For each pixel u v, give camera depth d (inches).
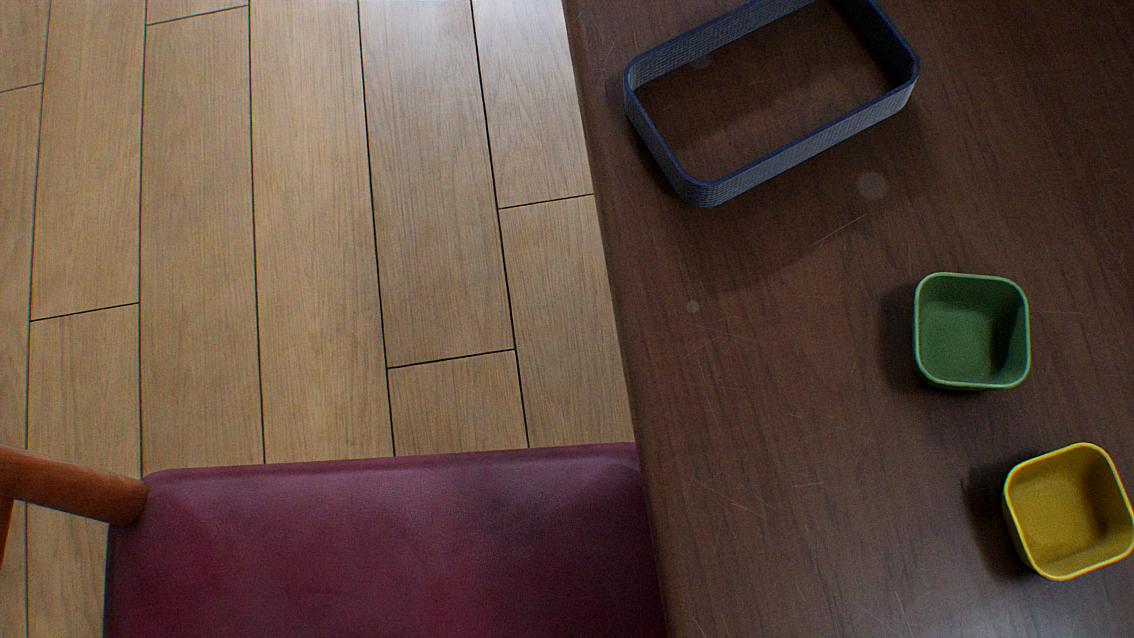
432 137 52.72
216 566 27.57
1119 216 17.95
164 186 52.77
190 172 52.94
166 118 54.13
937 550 16.27
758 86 19.19
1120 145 18.41
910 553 16.29
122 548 28.13
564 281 49.76
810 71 19.23
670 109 19.13
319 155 52.78
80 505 26.17
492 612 26.76
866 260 17.95
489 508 27.83
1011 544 16.22
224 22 55.94
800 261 18.01
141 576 27.75
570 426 47.45
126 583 27.77
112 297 50.89
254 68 54.79
